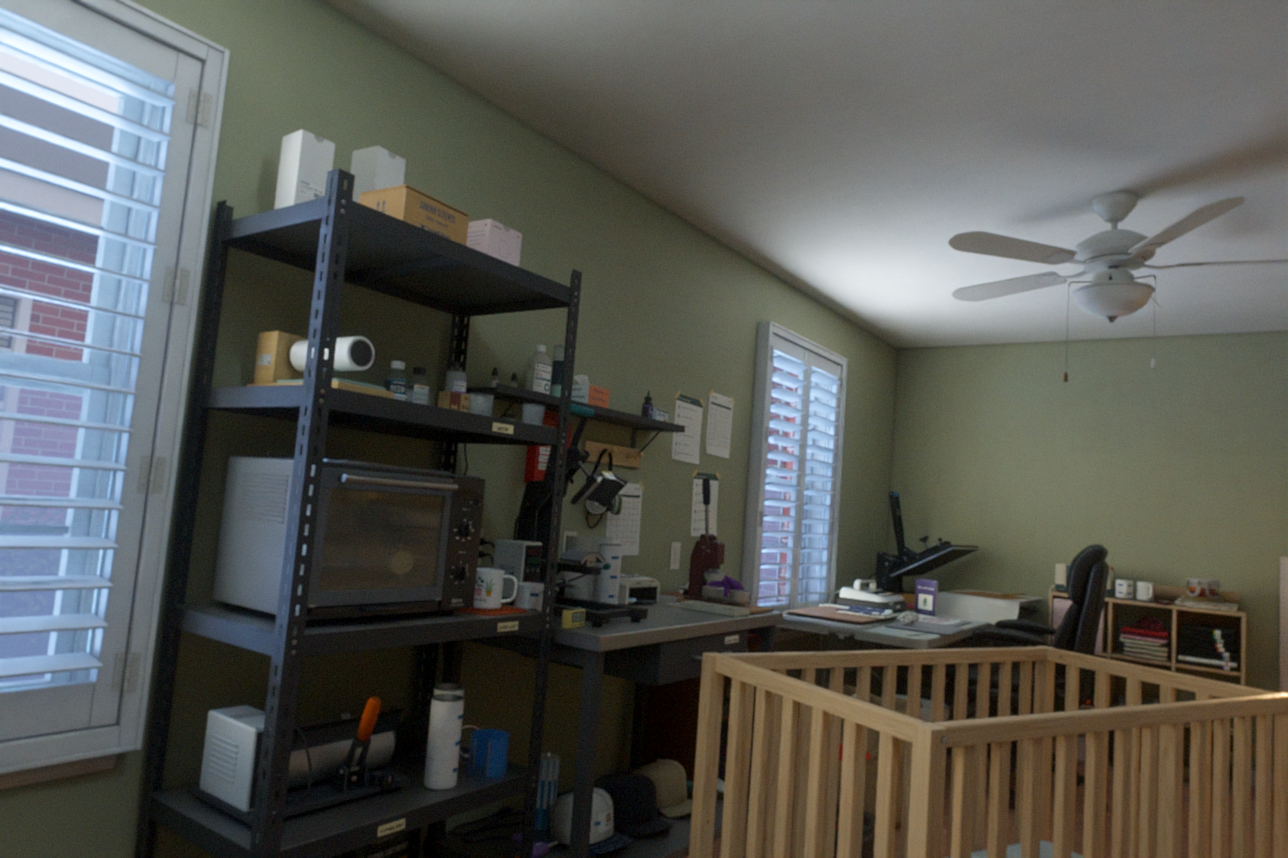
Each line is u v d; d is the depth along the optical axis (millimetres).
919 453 5654
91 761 1734
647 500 3386
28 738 1617
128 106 1914
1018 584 5210
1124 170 2783
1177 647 4580
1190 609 4419
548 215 2883
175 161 1824
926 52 2184
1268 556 4519
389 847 2209
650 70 2382
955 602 4720
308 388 1637
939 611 4731
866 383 5362
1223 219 3127
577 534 3029
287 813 1712
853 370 5178
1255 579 4540
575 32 2219
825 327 4821
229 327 1977
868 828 2910
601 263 3125
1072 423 5142
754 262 4108
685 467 3616
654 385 3417
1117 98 2337
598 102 2595
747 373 4063
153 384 1793
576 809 2129
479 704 2646
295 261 2082
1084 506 5052
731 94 2482
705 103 2549
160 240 1801
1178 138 2537
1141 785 1750
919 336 5412
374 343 2309
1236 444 4658
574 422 3008
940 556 4901
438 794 1936
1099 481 5022
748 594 2931
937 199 3149
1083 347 5157
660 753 3298
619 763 3252
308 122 2138
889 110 2504
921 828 1402
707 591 2996
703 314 3723
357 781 1876
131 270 1883
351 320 2249
